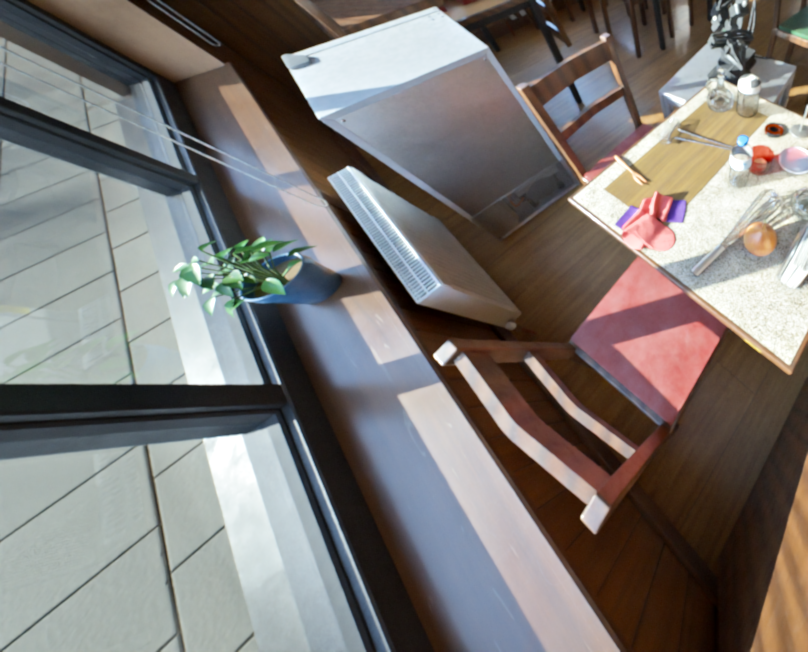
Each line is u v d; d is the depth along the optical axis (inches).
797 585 19.66
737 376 47.15
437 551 21.16
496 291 46.79
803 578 19.52
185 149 39.64
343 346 28.45
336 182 41.38
